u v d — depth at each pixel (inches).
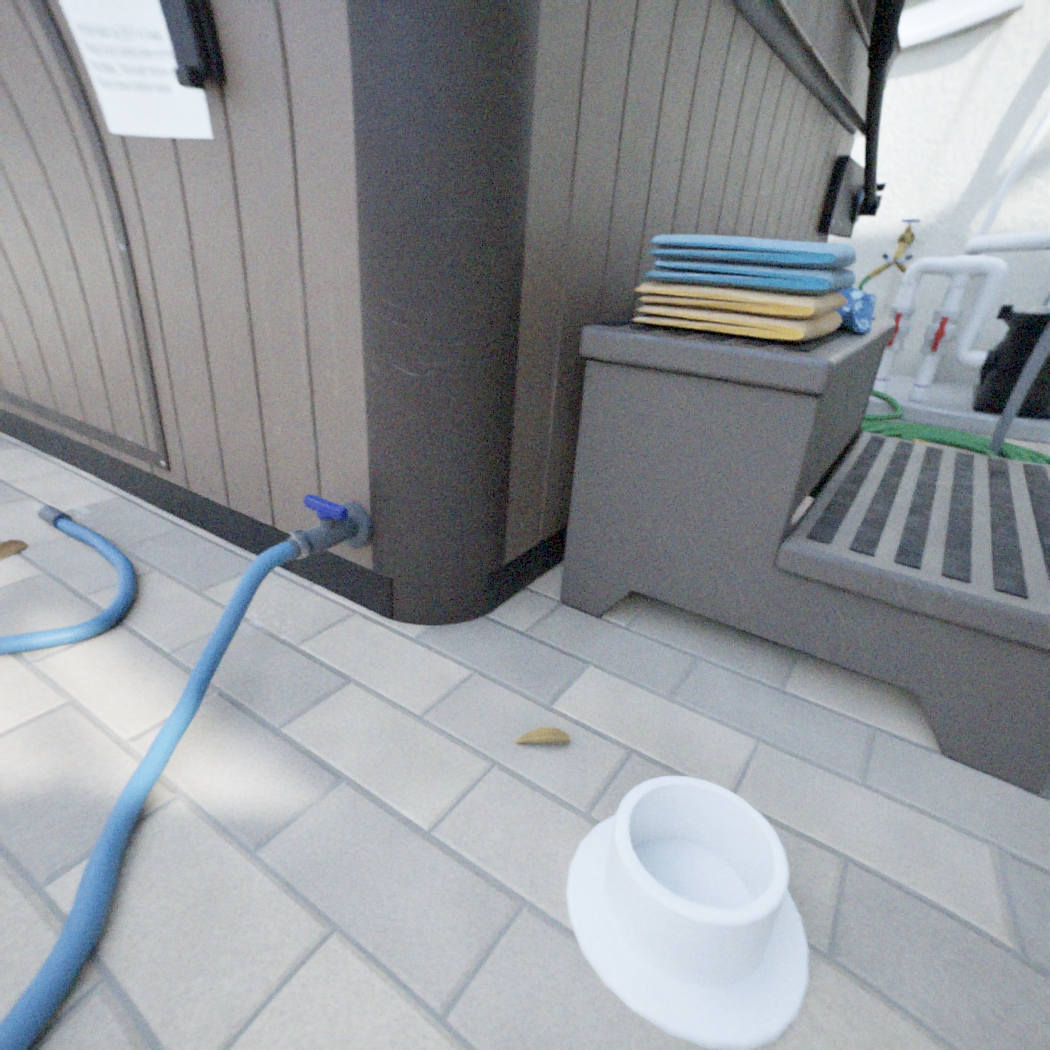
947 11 88.63
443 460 27.88
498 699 27.25
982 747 24.97
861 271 100.46
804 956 17.99
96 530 39.34
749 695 28.66
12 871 19.41
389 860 20.07
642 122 31.03
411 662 29.21
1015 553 26.43
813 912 19.41
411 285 24.72
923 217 94.31
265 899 18.65
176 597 33.03
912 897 20.21
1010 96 87.82
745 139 43.19
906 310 79.76
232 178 27.74
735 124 40.93
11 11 31.96
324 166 24.55
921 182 93.36
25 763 22.79
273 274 28.23
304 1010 16.20
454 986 16.84
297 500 32.88
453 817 21.69
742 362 24.73
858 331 31.11
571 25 24.42
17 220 39.48
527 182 24.92
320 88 23.45
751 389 25.43
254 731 24.74
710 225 42.49
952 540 27.26
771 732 26.55
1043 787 24.45
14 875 19.31
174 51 25.75
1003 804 24.00
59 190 35.81
